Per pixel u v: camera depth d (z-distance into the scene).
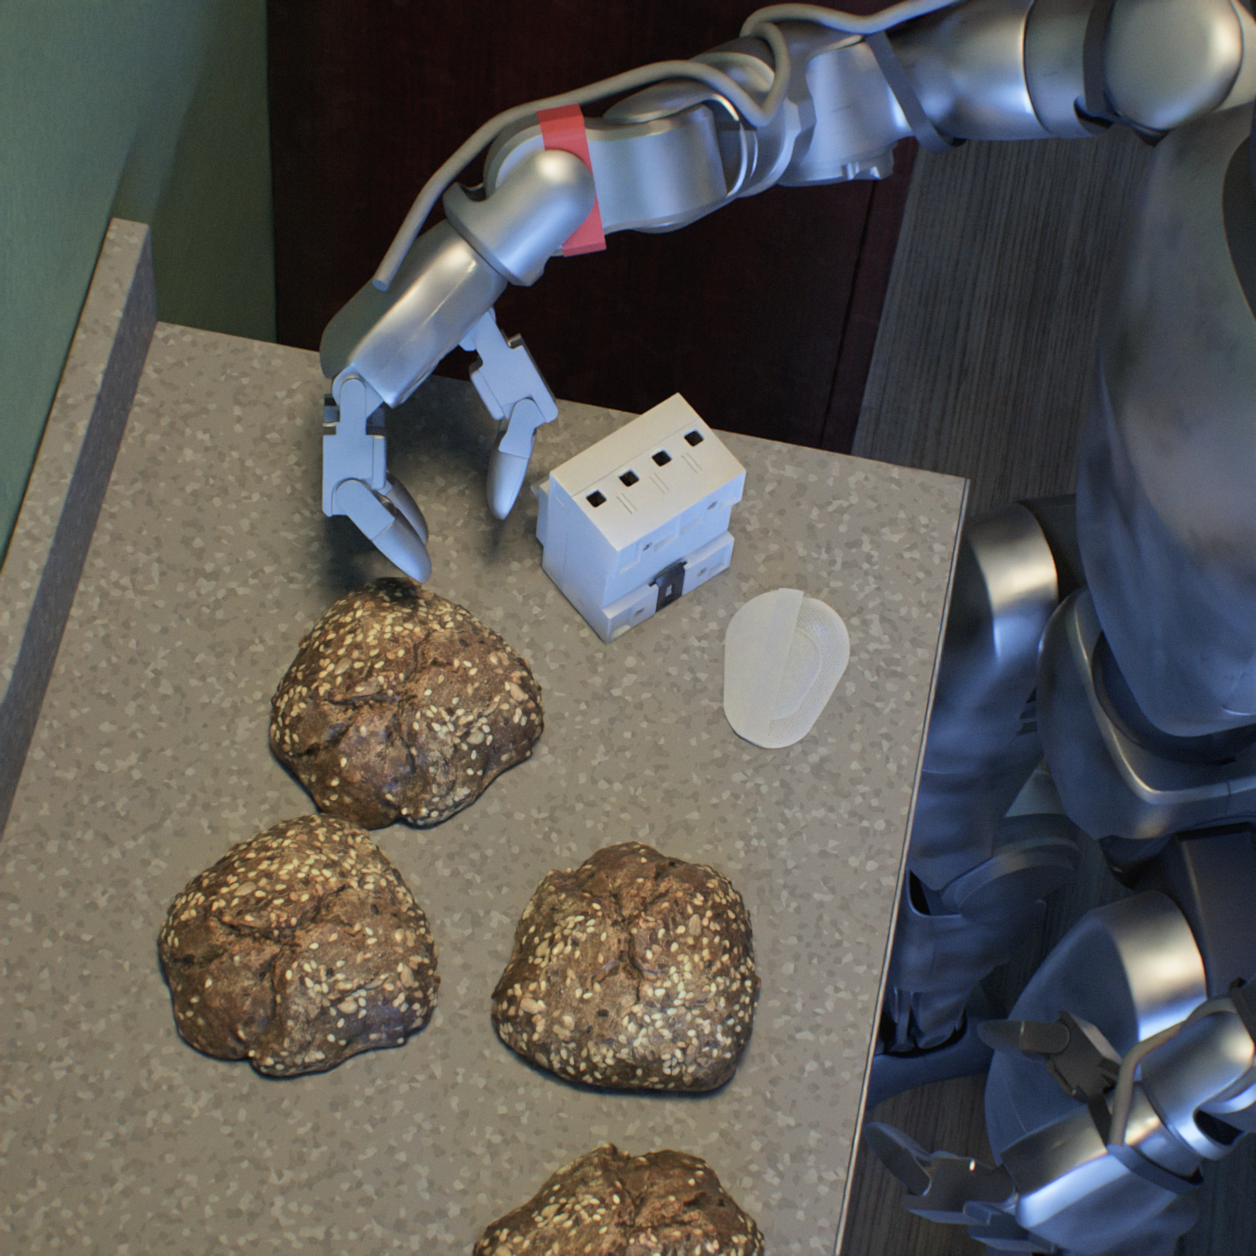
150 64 1.733
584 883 1.622
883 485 1.751
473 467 1.743
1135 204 1.625
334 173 2.138
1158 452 1.604
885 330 2.871
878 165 1.721
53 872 1.632
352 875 1.600
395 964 1.591
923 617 1.719
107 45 1.628
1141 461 1.622
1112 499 1.697
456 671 1.652
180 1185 1.567
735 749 1.681
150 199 1.799
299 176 2.148
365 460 1.611
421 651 1.652
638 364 2.251
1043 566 1.957
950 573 1.731
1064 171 2.953
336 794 1.640
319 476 1.735
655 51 1.985
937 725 2.032
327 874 1.596
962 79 1.674
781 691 1.693
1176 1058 1.723
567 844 1.653
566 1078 1.592
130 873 1.634
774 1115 1.598
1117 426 1.644
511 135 1.608
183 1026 1.590
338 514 1.726
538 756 1.673
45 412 1.650
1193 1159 1.743
